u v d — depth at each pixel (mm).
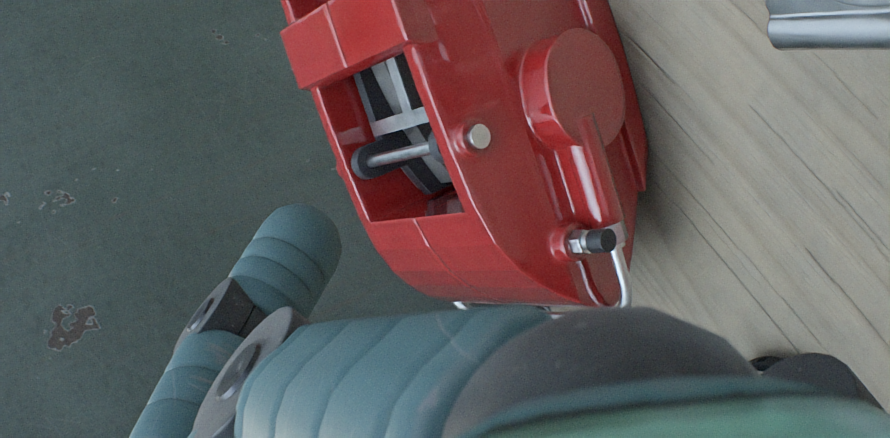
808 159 257
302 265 135
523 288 307
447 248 315
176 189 469
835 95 237
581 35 291
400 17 271
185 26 554
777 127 264
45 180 459
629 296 301
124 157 478
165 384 113
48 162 467
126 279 428
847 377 68
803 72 246
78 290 419
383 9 277
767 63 258
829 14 146
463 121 284
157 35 545
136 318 415
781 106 259
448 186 374
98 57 525
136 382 393
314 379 59
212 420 77
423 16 277
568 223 296
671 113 310
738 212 296
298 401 59
